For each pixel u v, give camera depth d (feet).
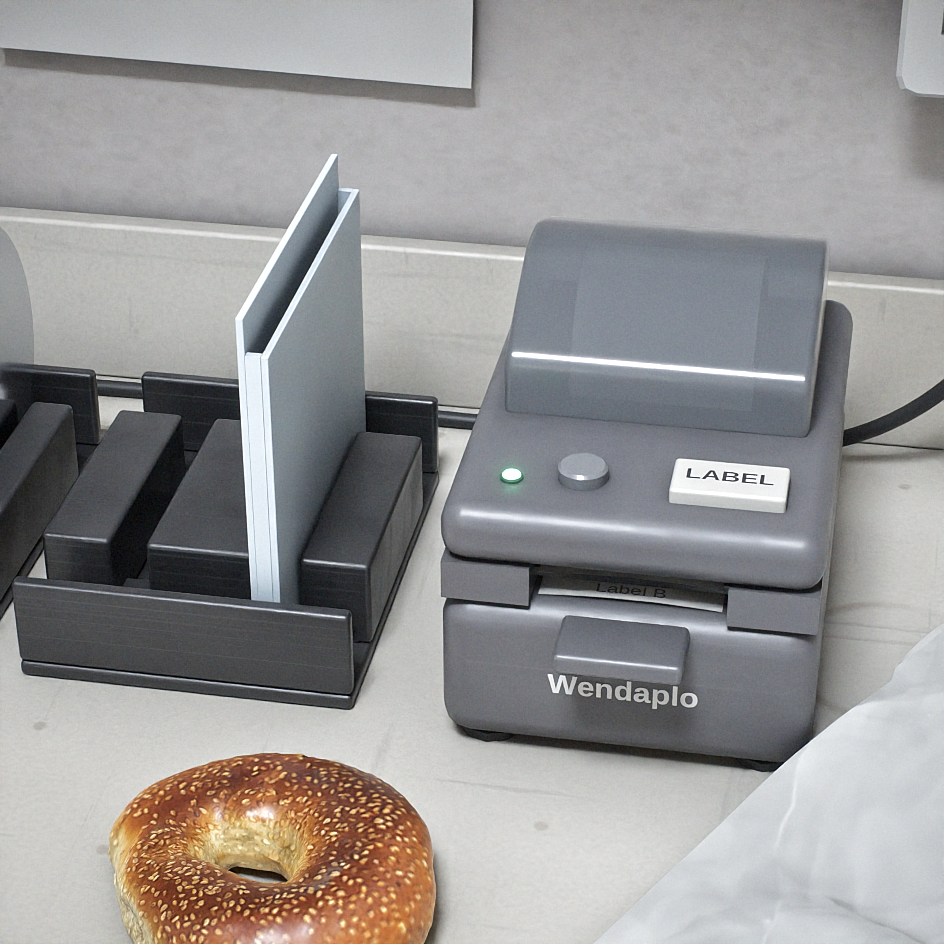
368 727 2.650
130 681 2.708
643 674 2.432
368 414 3.040
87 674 2.714
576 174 3.111
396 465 2.883
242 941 2.236
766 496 2.451
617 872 2.443
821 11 2.944
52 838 2.489
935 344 3.079
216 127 3.170
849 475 3.104
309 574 2.715
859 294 3.063
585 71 3.038
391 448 2.917
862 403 3.141
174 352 3.290
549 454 2.555
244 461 2.575
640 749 2.615
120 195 3.246
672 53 3.006
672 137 3.062
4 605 2.834
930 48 2.807
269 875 2.439
